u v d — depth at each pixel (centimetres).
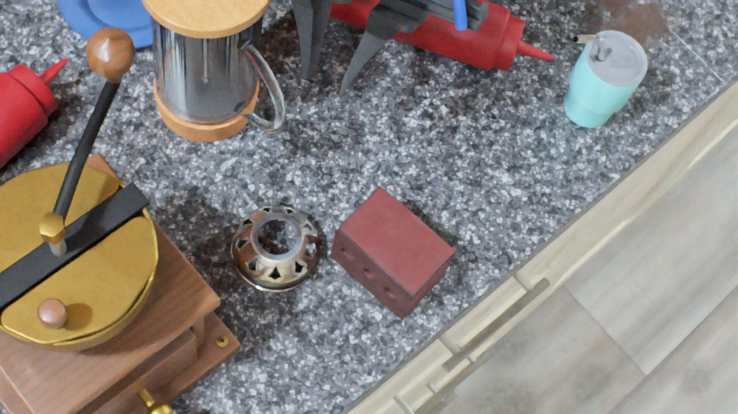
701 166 197.7
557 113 90.4
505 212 85.9
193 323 68.1
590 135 89.9
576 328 180.9
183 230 81.8
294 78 88.6
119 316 61.0
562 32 94.1
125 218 63.5
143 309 67.5
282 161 85.3
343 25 91.4
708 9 97.5
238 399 76.9
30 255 61.7
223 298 79.9
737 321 185.3
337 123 87.3
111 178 64.6
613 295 184.4
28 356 65.2
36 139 83.4
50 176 64.1
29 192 63.5
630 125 90.9
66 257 61.9
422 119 88.5
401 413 154.3
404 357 79.8
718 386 179.7
